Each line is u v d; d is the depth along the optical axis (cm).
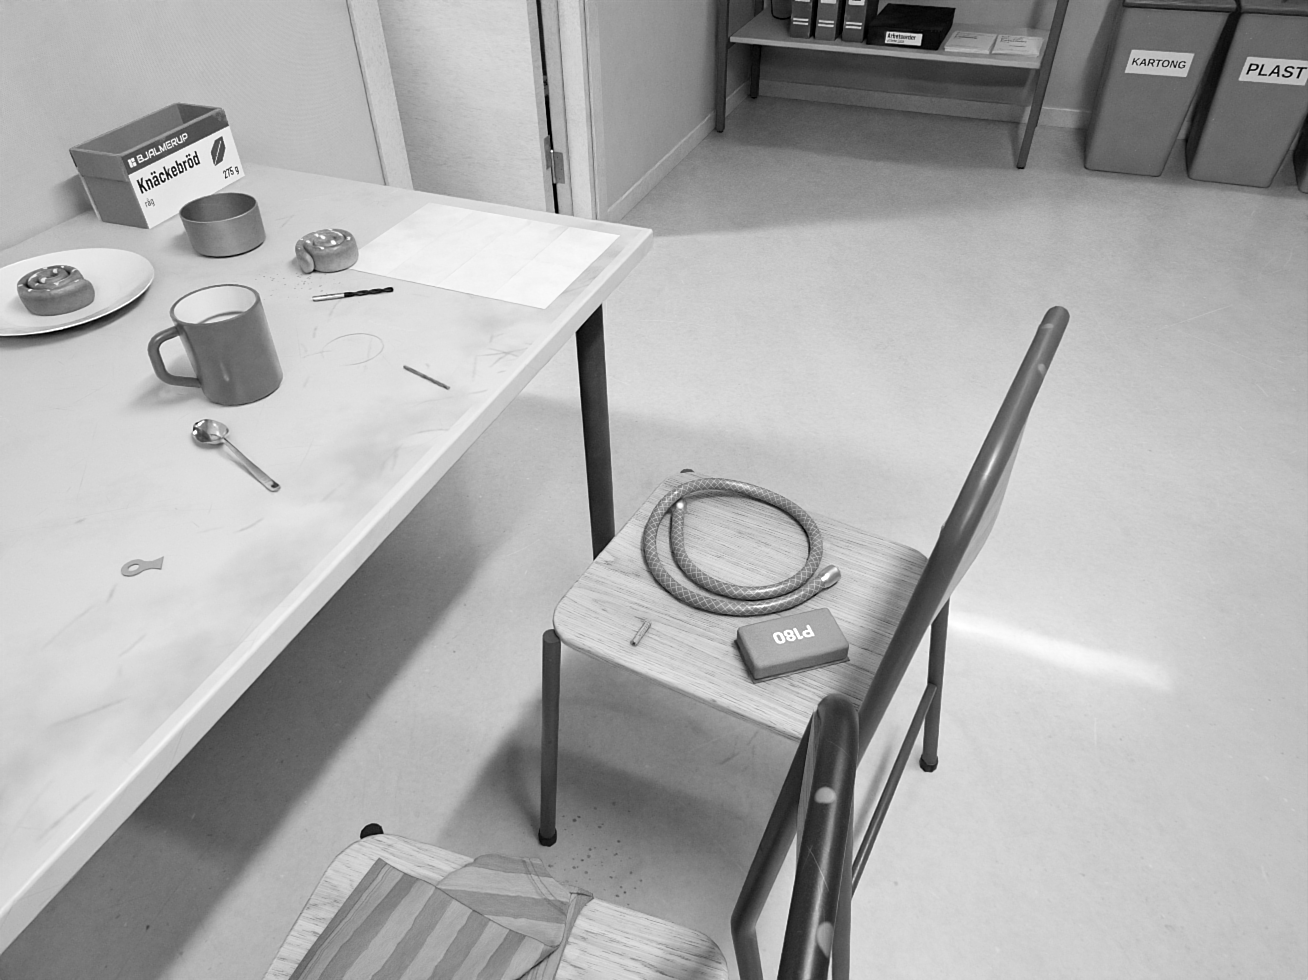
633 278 269.6
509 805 139.7
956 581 80.0
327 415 90.6
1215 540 181.1
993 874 130.2
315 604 73.5
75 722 63.3
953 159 335.5
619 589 111.1
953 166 330.4
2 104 116.8
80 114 126.3
